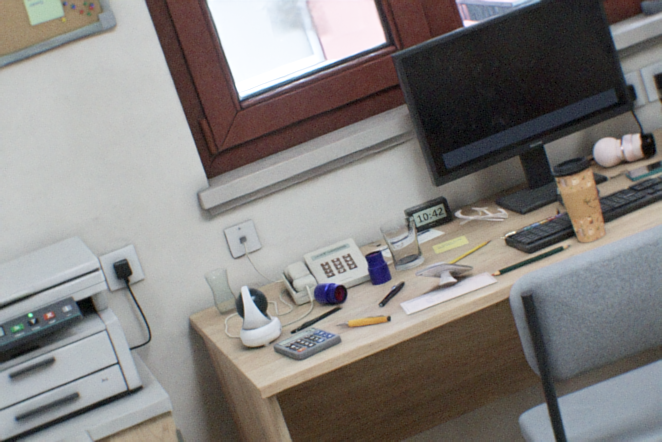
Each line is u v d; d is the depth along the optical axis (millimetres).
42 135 4041
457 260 3855
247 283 4209
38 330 3659
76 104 4051
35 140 4039
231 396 4074
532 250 3725
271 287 4170
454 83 4053
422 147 4067
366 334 3567
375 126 4199
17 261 3987
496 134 4093
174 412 4206
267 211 4199
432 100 4045
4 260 4057
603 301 3223
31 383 3706
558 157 4367
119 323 3744
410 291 3757
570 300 3214
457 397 4309
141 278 4134
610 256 3210
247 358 3680
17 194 4044
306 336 3630
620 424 3452
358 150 4195
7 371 3690
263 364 3602
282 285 4154
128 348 3755
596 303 3222
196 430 4226
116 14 4047
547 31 4093
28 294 3700
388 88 4328
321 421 4229
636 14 4467
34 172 4048
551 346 3243
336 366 3501
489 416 4412
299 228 4224
